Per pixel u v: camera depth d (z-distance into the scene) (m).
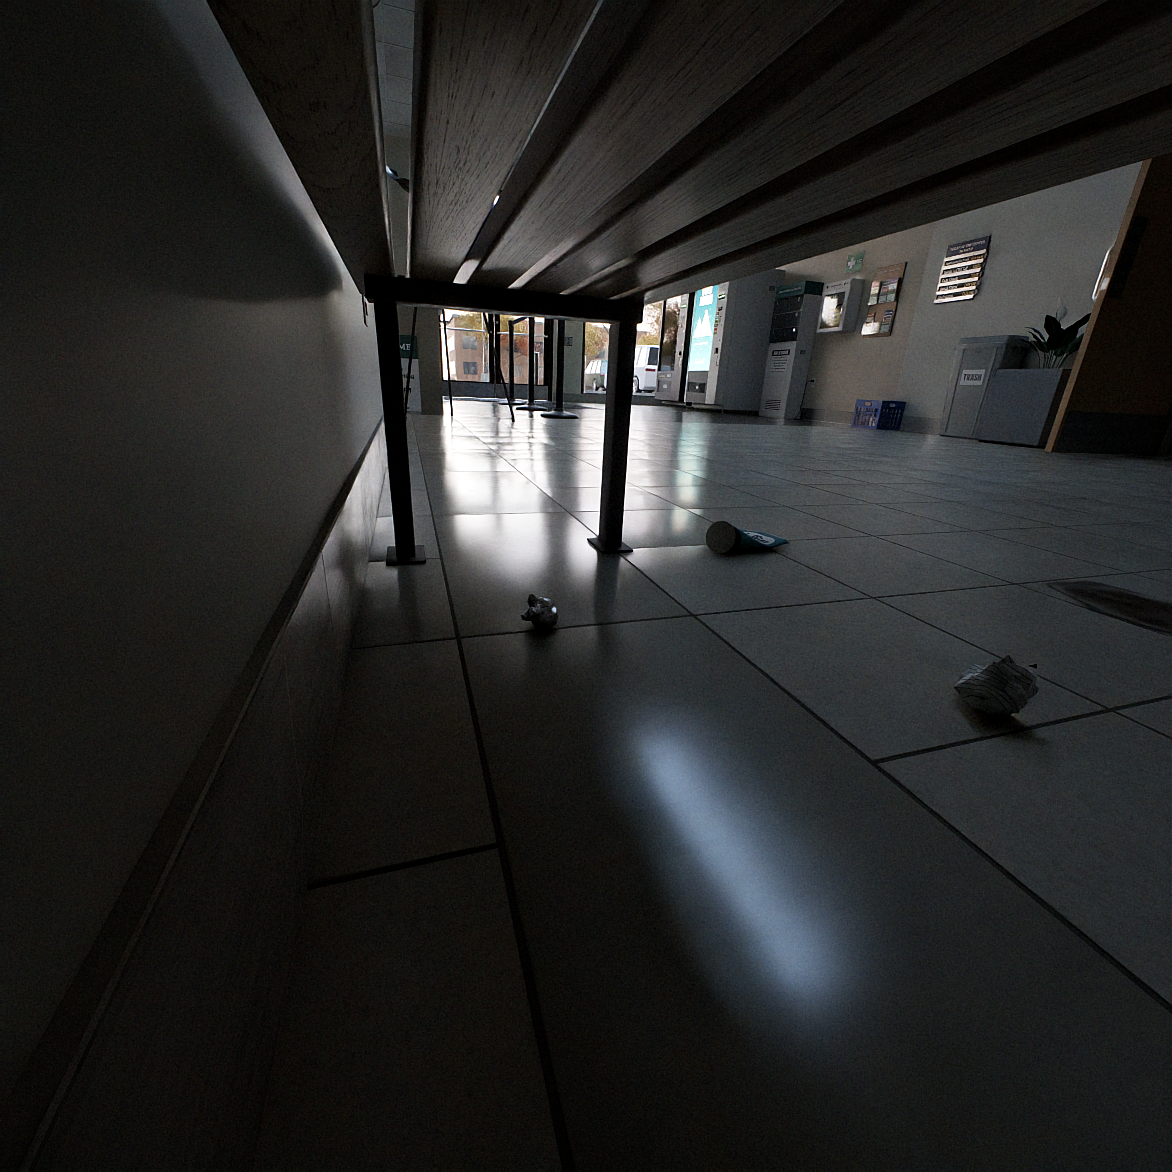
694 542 1.045
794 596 0.789
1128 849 0.362
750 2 0.184
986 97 0.234
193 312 0.222
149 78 0.196
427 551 0.910
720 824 0.366
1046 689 0.563
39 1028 0.111
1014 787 0.416
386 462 1.741
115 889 0.140
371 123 0.286
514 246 0.530
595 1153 0.206
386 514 1.139
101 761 0.138
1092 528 1.347
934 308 5.131
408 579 0.780
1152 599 0.853
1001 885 0.330
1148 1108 0.228
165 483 0.185
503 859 0.332
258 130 0.359
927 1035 0.250
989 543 1.150
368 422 1.186
